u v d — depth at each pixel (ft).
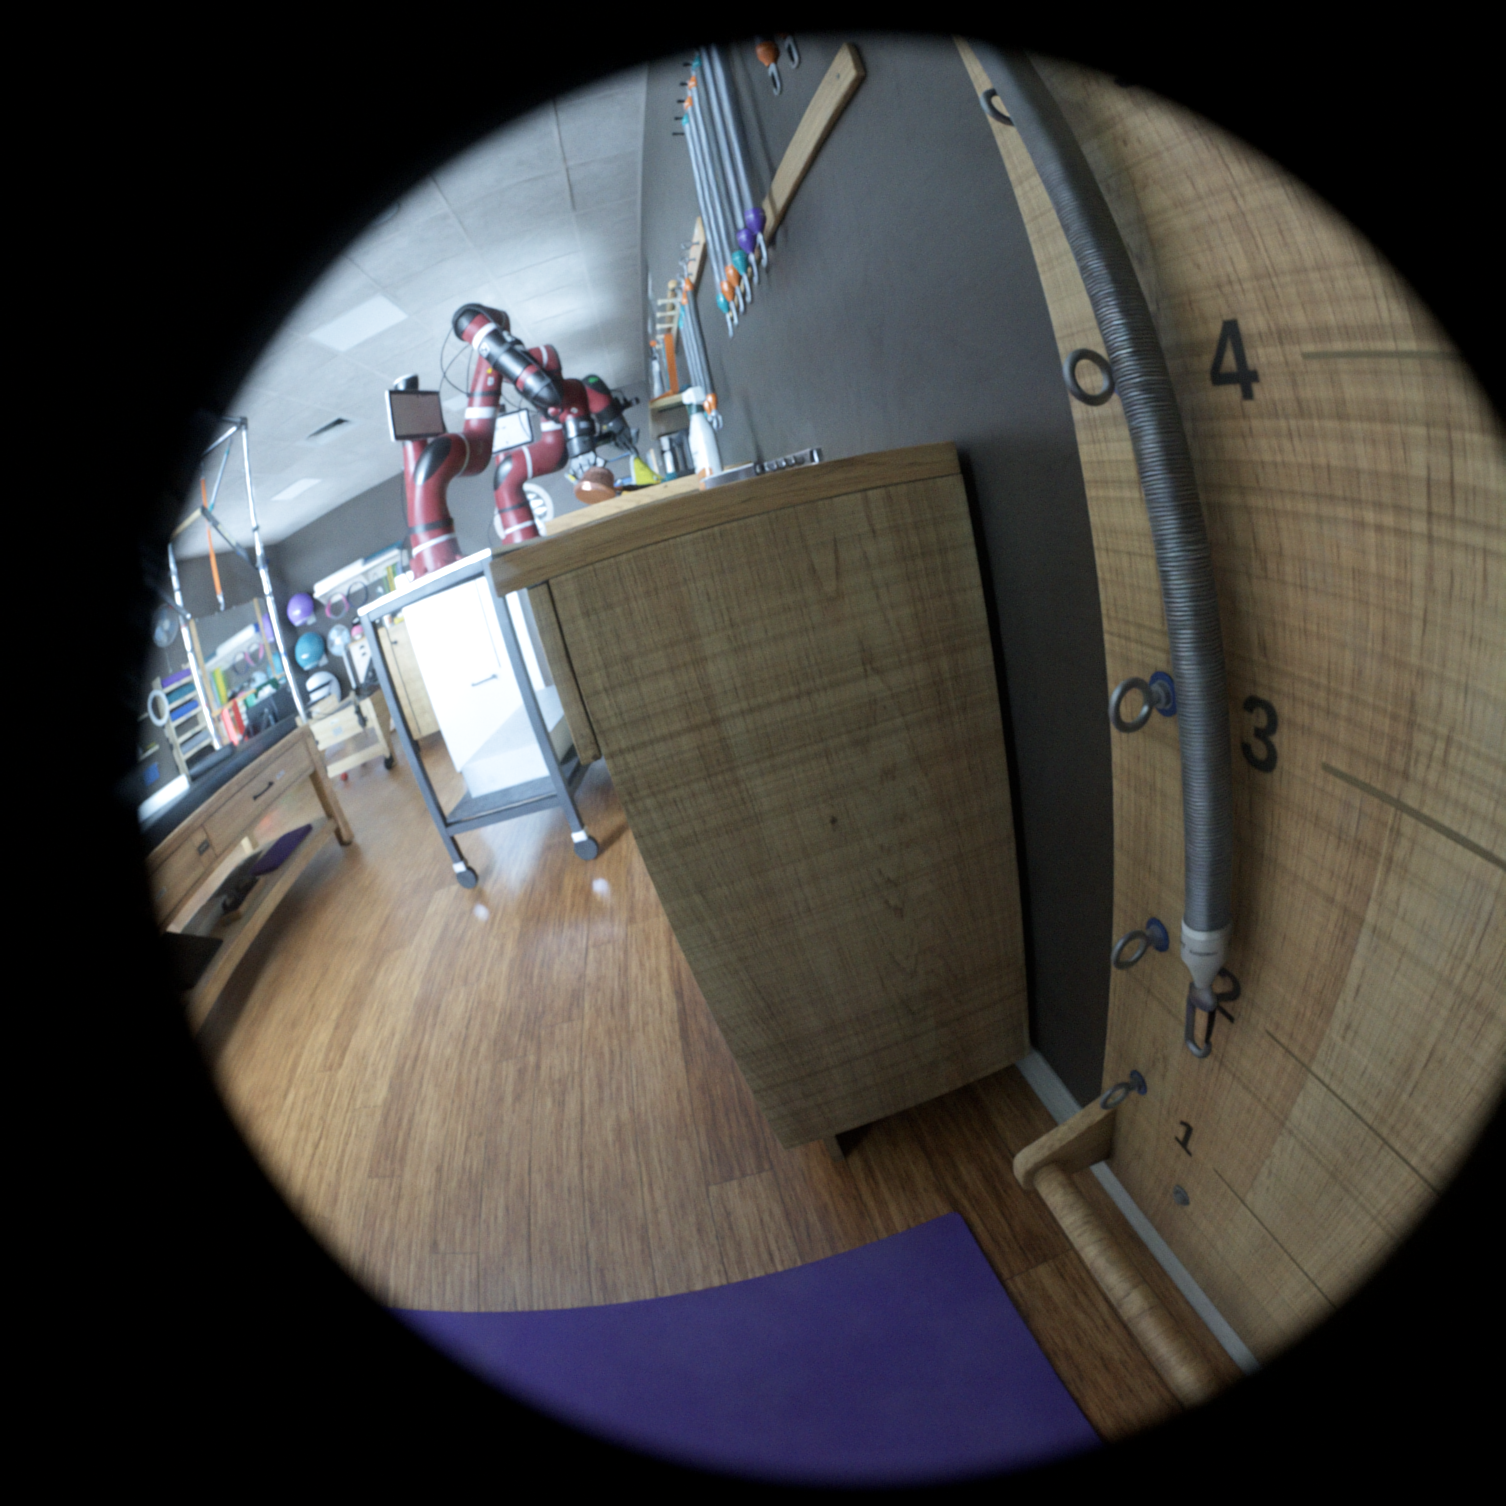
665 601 1.561
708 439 4.010
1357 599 0.602
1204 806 0.883
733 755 1.750
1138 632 1.083
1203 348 0.671
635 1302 1.850
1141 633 1.076
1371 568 0.564
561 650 1.521
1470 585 0.426
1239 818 0.949
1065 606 1.518
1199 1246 1.259
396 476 21.566
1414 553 0.492
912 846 2.016
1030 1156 1.661
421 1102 2.989
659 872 1.795
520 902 5.126
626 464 25.143
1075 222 0.633
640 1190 2.460
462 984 4.124
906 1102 2.447
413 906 5.375
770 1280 1.957
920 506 1.670
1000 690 2.030
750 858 1.866
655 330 12.605
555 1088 3.120
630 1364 1.549
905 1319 1.723
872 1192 2.346
